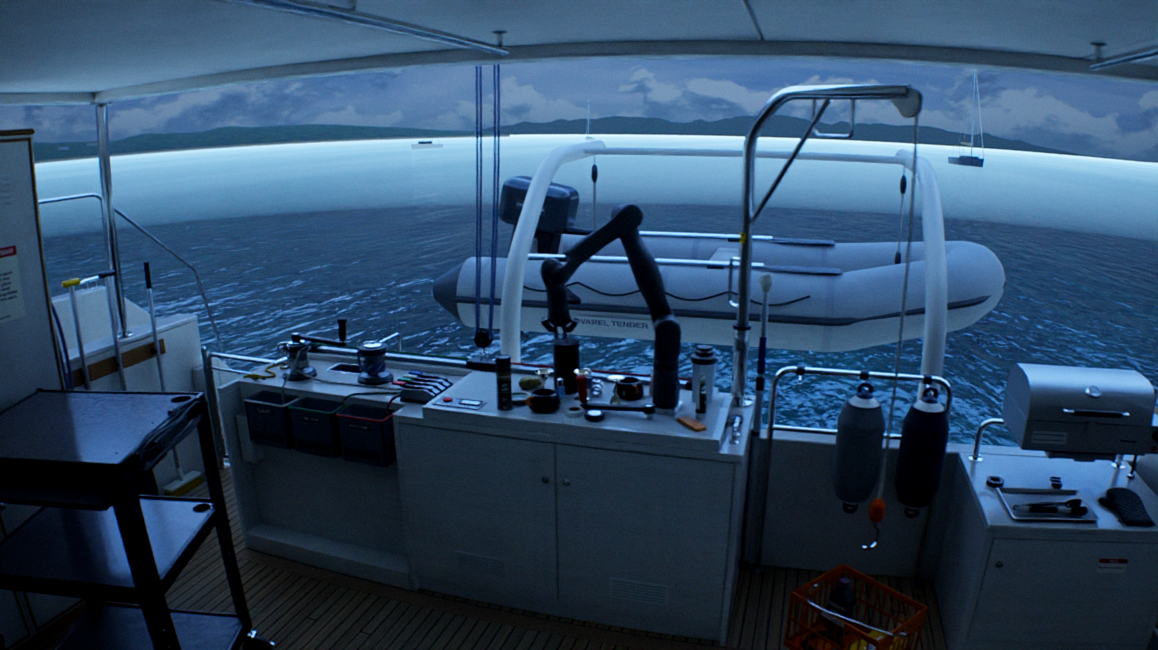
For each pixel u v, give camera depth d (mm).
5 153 2132
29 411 1957
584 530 2639
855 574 2639
